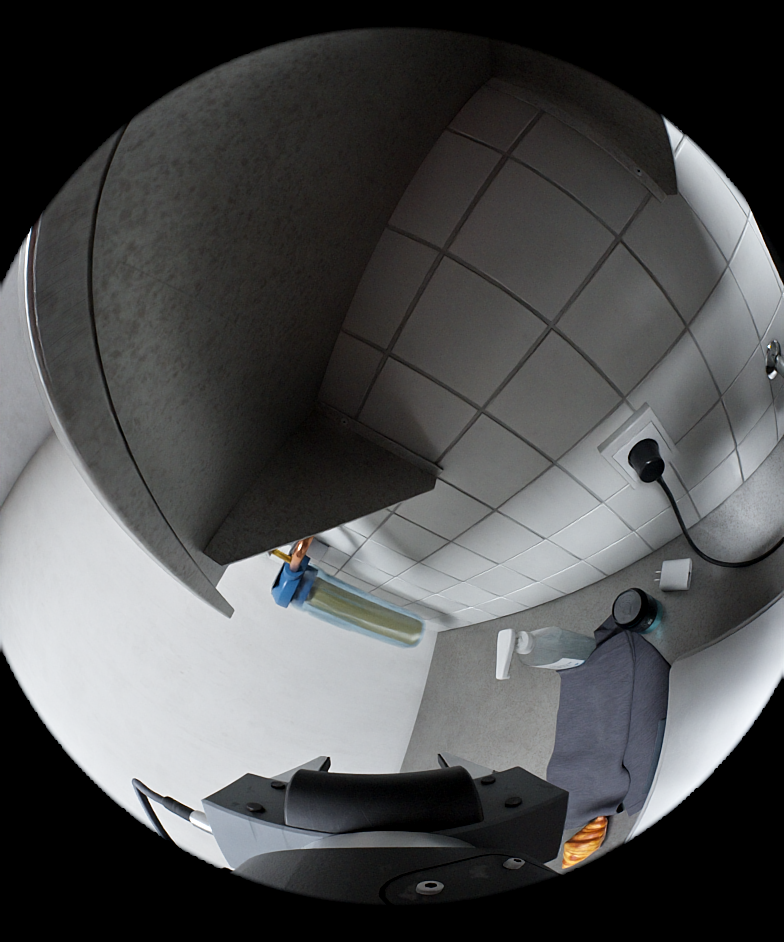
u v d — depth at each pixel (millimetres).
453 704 504
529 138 69
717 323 91
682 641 165
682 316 112
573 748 192
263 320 104
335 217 93
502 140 78
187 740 269
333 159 56
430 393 244
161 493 87
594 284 136
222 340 84
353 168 70
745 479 151
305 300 129
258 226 59
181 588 526
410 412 263
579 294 146
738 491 164
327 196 75
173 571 72
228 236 51
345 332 223
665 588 233
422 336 209
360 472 264
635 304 130
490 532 357
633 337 148
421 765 406
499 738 327
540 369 198
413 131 67
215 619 531
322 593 469
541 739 257
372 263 175
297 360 171
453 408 248
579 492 269
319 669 578
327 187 70
